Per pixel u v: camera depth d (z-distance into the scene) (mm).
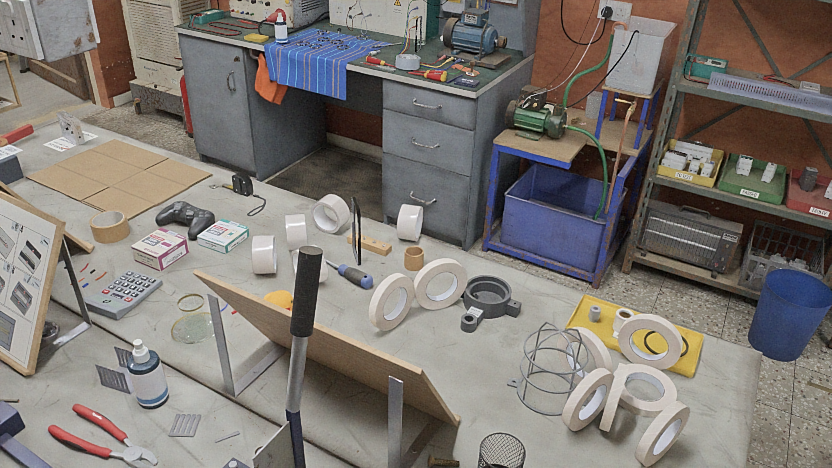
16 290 1240
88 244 1587
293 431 860
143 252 1525
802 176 2651
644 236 2972
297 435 873
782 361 2506
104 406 1169
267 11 3338
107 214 1669
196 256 1590
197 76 3438
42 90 4771
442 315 1431
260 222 1736
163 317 1390
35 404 1164
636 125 2992
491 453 1116
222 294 1115
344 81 2914
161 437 1116
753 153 2820
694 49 2736
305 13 3343
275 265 1554
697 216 2780
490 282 1490
